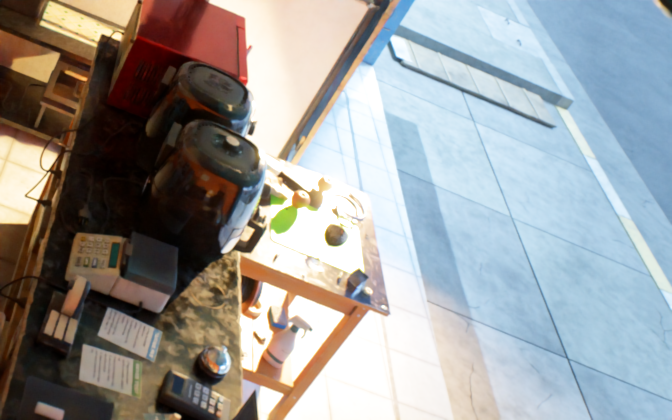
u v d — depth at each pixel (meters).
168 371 2.025
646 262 5.793
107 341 2.067
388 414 3.703
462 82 7.066
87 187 2.511
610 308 5.135
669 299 5.497
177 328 2.191
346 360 3.877
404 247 4.811
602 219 6.083
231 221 2.303
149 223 2.373
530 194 5.965
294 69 4.427
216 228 2.313
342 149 5.452
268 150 4.700
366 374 3.853
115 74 2.893
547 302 4.920
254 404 1.798
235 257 2.511
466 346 4.299
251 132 2.662
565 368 4.470
